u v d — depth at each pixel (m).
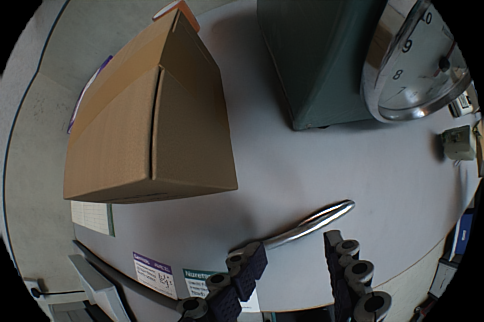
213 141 0.126
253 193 0.157
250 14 0.238
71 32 0.155
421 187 0.086
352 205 0.112
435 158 0.078
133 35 0.311
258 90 0.183
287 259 0.128
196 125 0.103
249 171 0.163
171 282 0.158
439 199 0.063
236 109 0.186
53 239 0.205
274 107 0.171
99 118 0.086
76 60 0.269
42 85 0.200
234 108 0.188
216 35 0.246
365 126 0.131
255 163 0.163
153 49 0.080
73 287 0.174
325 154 0.142
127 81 0.080
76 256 0.186
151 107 0.063
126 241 0.201
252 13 0.237
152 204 0.196
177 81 0.088
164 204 0.189
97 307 0.142
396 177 0.106
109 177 0.062
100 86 0.112
